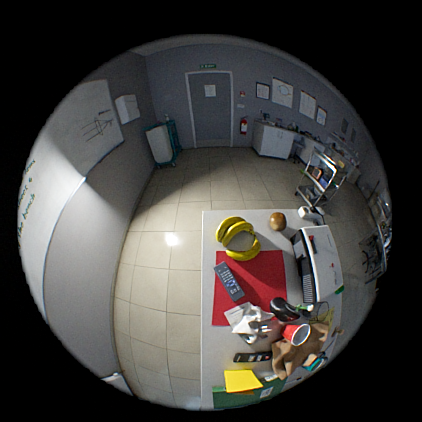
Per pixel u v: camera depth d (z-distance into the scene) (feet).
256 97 4.582
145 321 2.643
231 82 3.794
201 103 5.544
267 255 1.355
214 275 1.297
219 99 5.210
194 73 3.210
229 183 5.864
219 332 0.903
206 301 1.131
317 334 0.455
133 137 4.360
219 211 1.805
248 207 4.912
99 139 2.267
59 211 1.294
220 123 6.971
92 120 1.503
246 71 2.644
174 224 4.711
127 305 2.916
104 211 3.270
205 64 2.445
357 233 3.076
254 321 0.901
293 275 1.150
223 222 1.442
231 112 6.055
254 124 6.608
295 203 4.877
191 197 5.479
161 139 5.376
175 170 7.012
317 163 6.450
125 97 2.114
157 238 4.407
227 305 1.081
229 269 1.250
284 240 1.440
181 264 3.794
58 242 1.232
